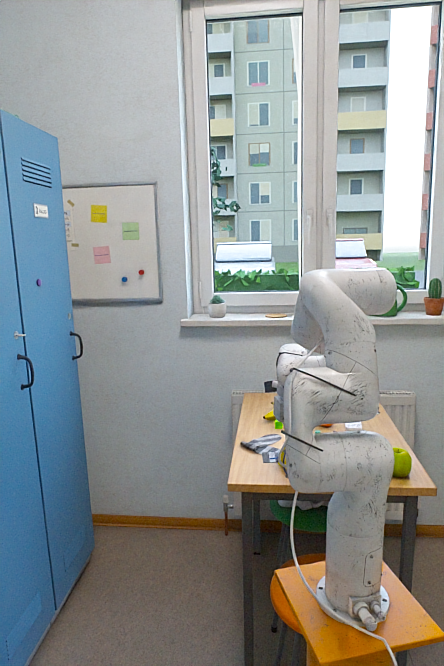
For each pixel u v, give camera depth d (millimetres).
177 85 1952
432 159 2065
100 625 1744
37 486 1598
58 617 1787
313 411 737
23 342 1531
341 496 782
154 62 1944
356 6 1965
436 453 2152
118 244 2100
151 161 2025
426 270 2161
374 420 1681
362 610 755
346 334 757
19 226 1495
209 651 1617
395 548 2136
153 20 1912
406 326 2052
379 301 826
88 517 2039
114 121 2008
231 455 2260
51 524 1696
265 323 2074
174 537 2271
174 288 2126
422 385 2096
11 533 1435
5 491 1405
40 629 1609
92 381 2259
